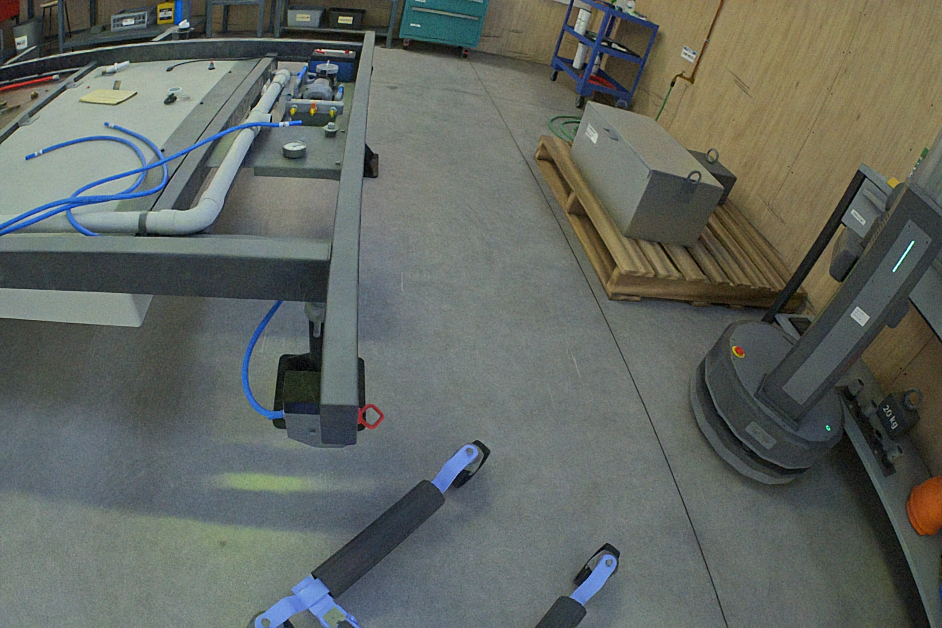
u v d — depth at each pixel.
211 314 1.321
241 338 1.290
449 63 3.791
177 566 0.802
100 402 1.003
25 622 0.539
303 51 1.780
